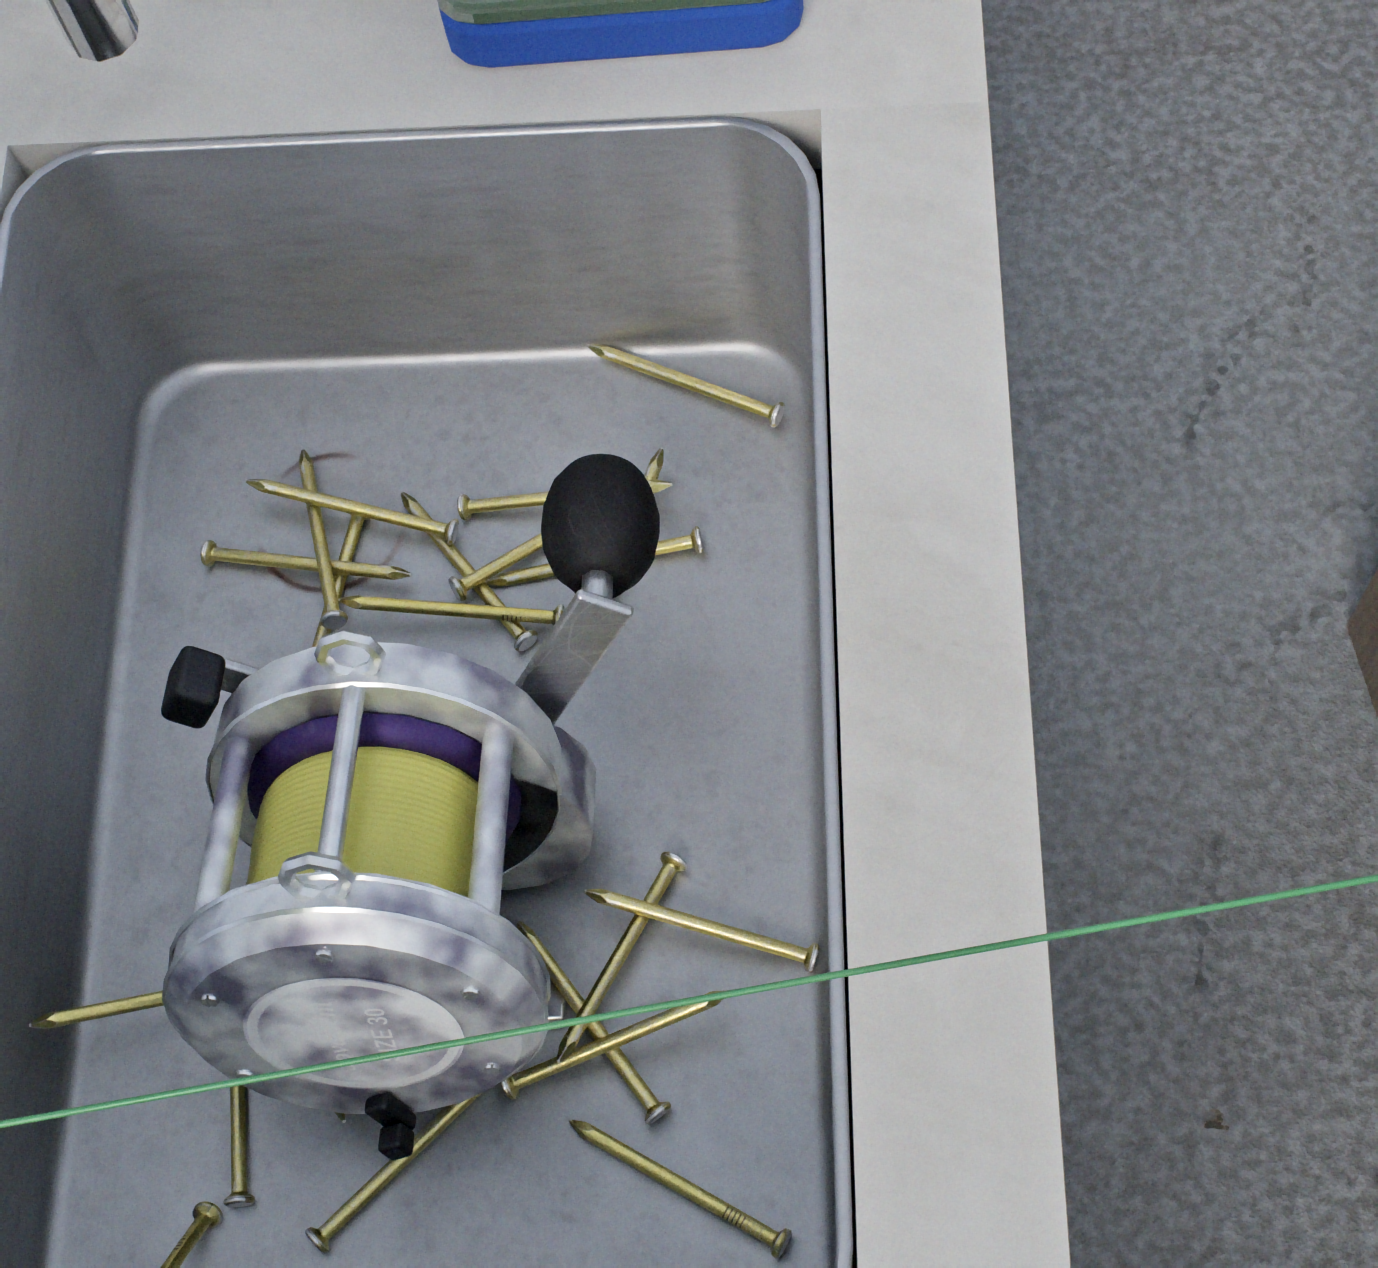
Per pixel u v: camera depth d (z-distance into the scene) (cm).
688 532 72.2
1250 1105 135.0
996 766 55.0
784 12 63.1
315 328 74.1
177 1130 65.3
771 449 73.2
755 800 68.2
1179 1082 135.9
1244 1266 131.2
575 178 65.9
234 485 74.1
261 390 75.6
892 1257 50.3
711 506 72.5
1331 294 158.0
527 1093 65.0
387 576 71.1
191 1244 62.5
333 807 56.3
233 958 54.9
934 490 58.3
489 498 72.3
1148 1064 136.5
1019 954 53.0
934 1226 50.5
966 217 61.7
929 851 54.2
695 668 70.2
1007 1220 50.5
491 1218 63.6
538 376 75.0
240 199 66.9
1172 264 160.0
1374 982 137.6
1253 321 157.6
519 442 74.0
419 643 71.2
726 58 64.5
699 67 64.5
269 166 65.3
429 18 65.9
